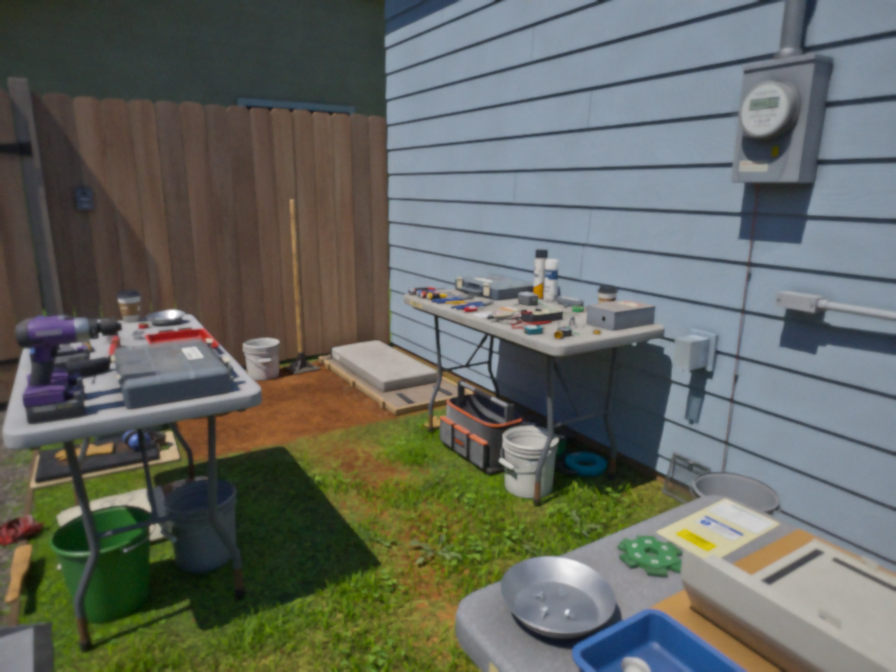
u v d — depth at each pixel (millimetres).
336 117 4275
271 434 3206
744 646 736
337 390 3876
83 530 1925
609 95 2663
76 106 3467
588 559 917
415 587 1988
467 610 806
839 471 2017
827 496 2065
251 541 2242
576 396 3082
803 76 1861
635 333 2347
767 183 2109
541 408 3339
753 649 732
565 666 712
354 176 4437
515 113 3221
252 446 3058
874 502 1943
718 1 2176
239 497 2557
